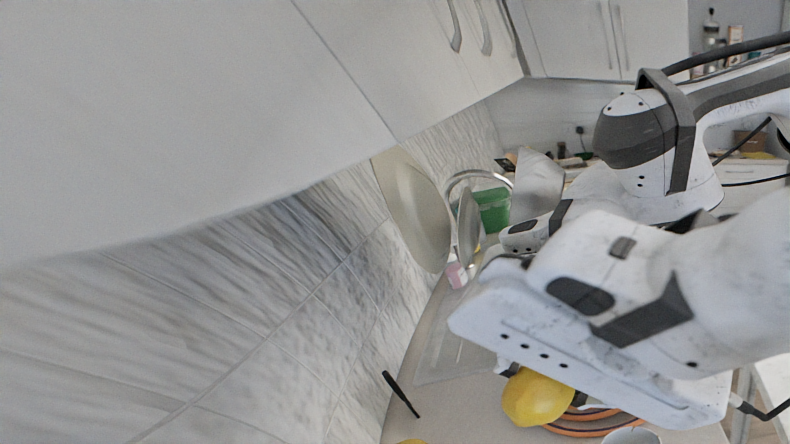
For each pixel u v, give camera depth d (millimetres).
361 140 222
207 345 358
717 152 2200
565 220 348
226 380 361
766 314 172
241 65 169
